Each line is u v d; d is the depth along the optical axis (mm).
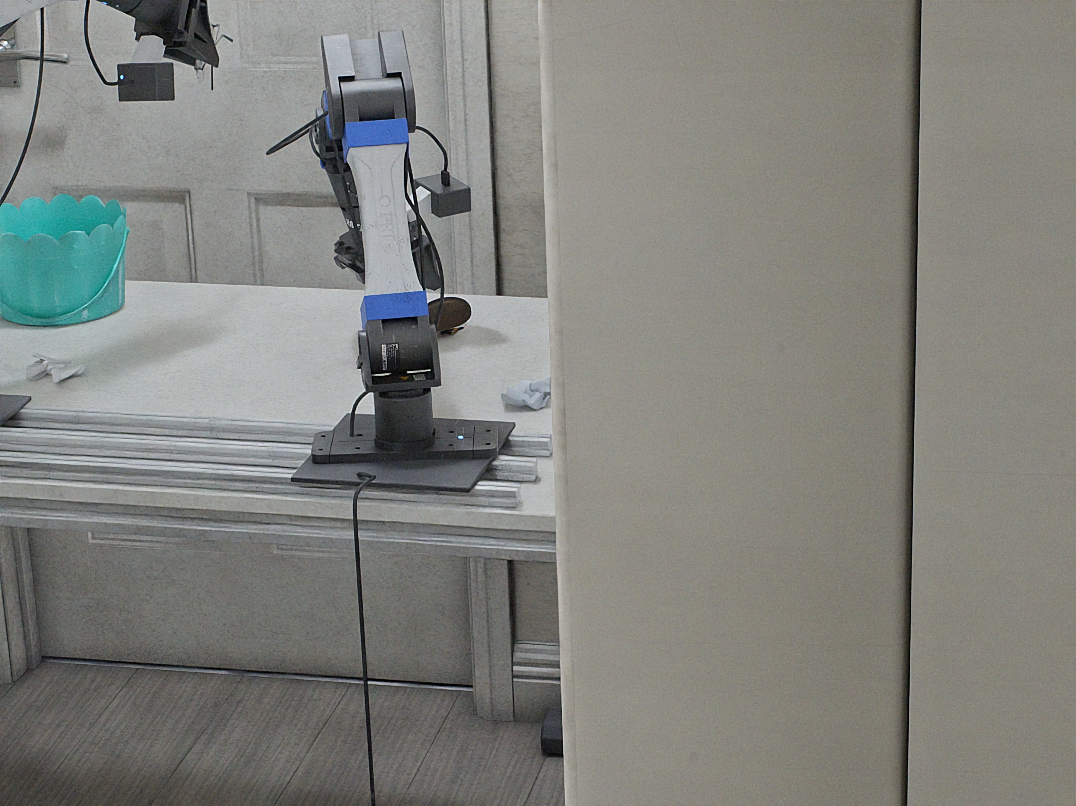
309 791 3790
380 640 4087
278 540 2779
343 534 2765
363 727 3975
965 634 707
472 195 3693
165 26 3123
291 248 3888
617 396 704
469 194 3159
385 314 2751
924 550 701
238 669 4173
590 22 669
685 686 730
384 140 2784
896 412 689
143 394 3069
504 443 2840
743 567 714
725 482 706
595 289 695
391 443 2764
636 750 741
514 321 3281
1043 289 668
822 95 663
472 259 3728
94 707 4068
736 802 740
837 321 683
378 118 2796
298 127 3814
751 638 721
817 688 722
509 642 3931
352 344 3217
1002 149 658
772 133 669
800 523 706
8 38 3856
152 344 3242
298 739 3945
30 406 2983
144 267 3951
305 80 3786
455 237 3729
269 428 2902
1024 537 693
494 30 3617
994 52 650
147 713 4043
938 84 655
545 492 2740
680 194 680
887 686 717
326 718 4007
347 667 4117
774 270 682
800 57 661
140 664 4202
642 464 709
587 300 696
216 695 4094
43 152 3916
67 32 3844
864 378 687
